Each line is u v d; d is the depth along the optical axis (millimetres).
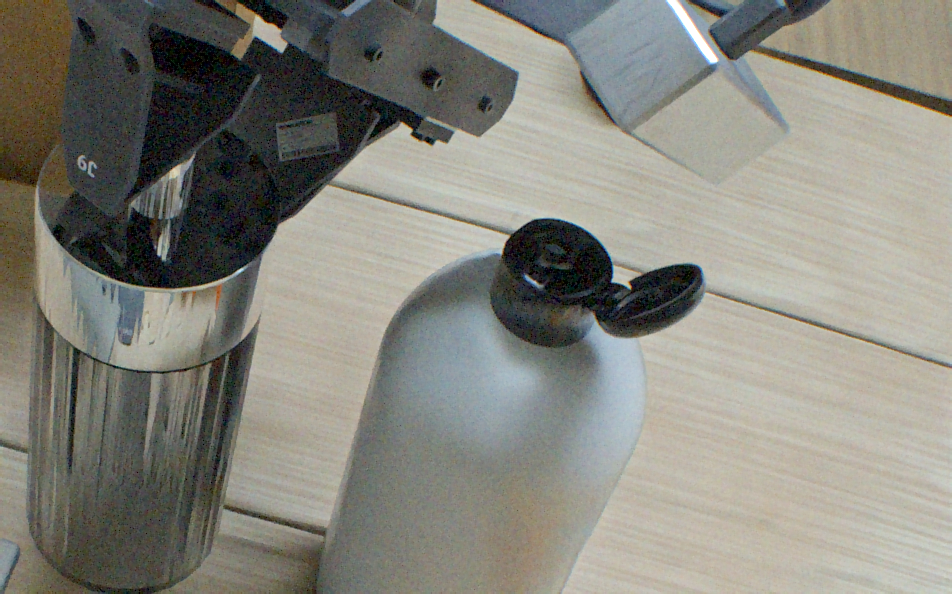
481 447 428
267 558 549
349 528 493
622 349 431
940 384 619
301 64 465
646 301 409
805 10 385
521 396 421
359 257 624
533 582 472
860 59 1018
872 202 671
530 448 425
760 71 709
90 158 408
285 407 583
